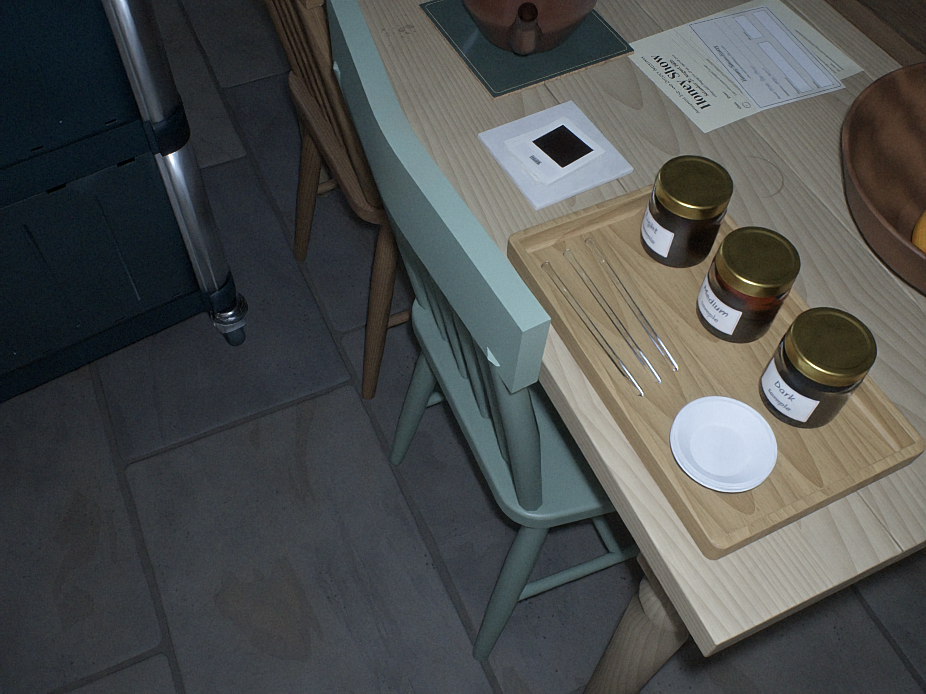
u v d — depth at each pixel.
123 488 1.464
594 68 0.921
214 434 1.523
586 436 0.680
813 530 0.637
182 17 2.169
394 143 0.665
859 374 0.615
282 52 2.103
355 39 0.737
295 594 1.369
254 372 1.595
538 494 0.930
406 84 0.899
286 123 1.965
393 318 1.443
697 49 0.943
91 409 1.543
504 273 0.601
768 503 0.641
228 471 1.483
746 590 0.610
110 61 1.056
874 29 0.949
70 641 1.320
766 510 0.638
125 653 1.312
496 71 0.907
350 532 1.428
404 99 0.886
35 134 1.070
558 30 0.877
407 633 1.340
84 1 0.987
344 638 1.333
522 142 0.836
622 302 0.741
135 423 1.530
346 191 1.248
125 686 1.286
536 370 0.633
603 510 0.991
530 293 0.593
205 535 1.419
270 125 1.960
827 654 1.339
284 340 1.636
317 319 1.665
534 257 0.766
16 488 1.456
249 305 1.679
